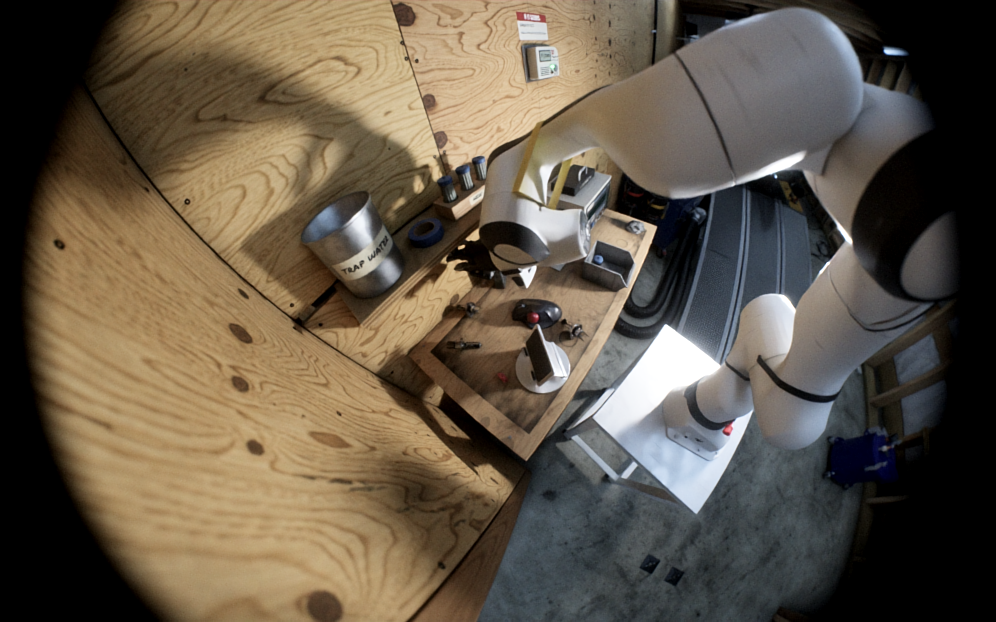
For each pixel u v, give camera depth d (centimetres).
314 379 25.5
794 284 107.3
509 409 49.5
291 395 18.2
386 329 53.6
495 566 15.6
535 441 44.1
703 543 58.0
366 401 35.3
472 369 57.3
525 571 73.1
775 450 70.6
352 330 45.8
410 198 44.1
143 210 8.7
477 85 41.8
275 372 18.5
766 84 5.3
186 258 13.7
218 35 8.9
